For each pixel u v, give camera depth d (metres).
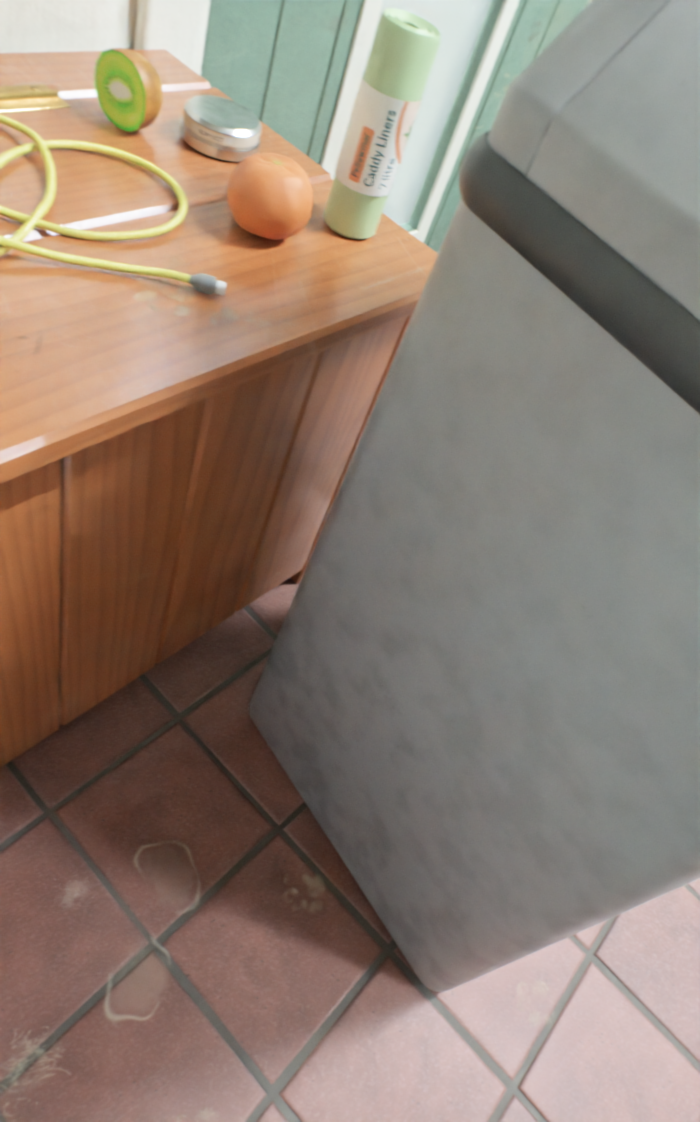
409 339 0.450
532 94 0.340
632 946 0.799
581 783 0.453
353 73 0.977
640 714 0.402
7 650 0.554
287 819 0.777
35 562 0.503
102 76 0.592
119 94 0.592
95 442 0.419
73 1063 0.602
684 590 0.358
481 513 0.447
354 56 0.957
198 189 0.589
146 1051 0.621
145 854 0.714
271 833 0.764
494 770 0.515
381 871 0.692
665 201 0.309
